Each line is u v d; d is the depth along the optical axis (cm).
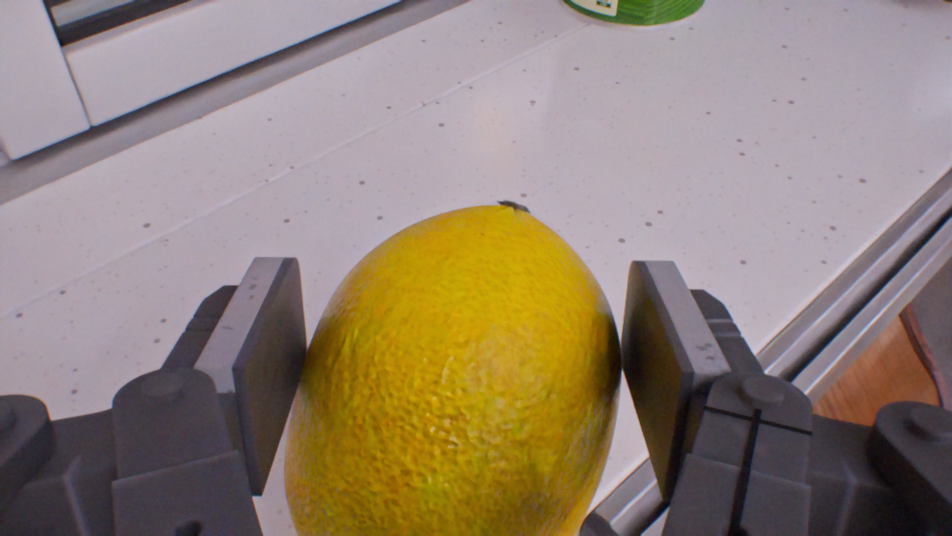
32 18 27.1
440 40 37.0
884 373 38.3
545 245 13.4
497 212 14.0
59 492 9.1
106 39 29.5
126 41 29.9
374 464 12.0
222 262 26.5
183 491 7.4
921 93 34.0
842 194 29.1
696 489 7.6
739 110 33.0
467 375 11.9
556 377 12.3
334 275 26.1
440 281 12.5
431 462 11.8
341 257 26.7
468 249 12.9
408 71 35.1
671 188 29.3
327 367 13.0
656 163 30.4
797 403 9.7
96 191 29.2
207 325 12.1
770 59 35.9
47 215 28.2
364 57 36.0
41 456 9.1
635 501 20.4
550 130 31.9
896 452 8.9
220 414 9.3
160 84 31.8
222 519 7.1
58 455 9.4
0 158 30.0
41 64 28.2
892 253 27.5
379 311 12.7
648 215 28.2
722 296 25.4
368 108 33.0
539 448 12.1
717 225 27.9
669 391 11.1
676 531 7.1
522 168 30.2
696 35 37.4
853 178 29.8
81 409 22.3
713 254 26.8
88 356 23.7
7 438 8.9
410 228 14.1
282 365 12.6
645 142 31.4
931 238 29.9
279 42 34.7
